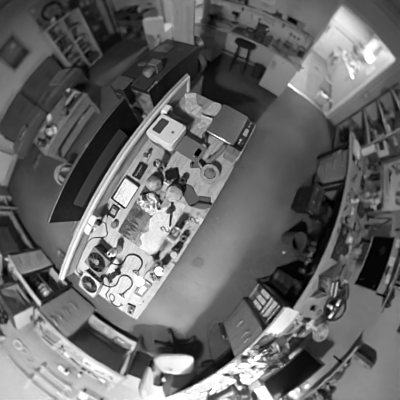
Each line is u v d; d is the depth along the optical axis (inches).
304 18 24.37
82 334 46.85
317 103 76.82
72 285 61.46
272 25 42.05
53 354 19.92
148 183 32.44
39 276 46.50
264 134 72.23
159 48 31.16
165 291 62.44
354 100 45.12
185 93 38.00
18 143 55.48
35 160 70.92
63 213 29.34
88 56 77.53
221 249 65.12
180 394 26.73
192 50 30.82
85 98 58.14
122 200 34.08
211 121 36.71
